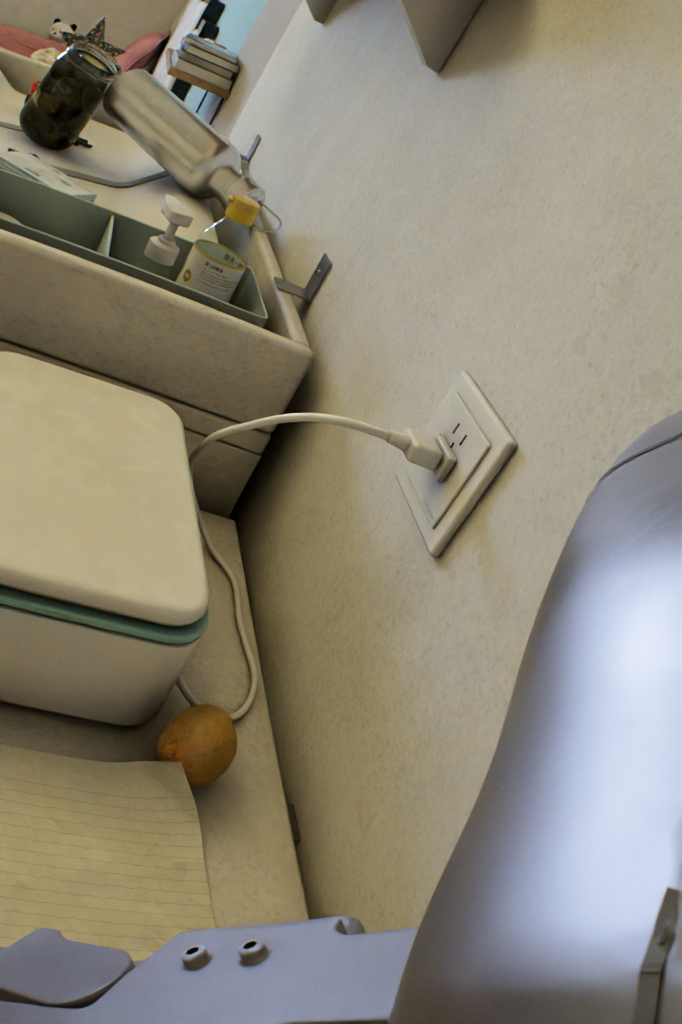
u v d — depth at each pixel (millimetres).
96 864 420
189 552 506
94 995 69
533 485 436
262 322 716
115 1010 65
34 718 476
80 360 658
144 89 962
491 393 494
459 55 677
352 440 644
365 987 57
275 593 691
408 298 628
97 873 415
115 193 996
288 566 683
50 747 466
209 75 1668
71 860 414
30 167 842
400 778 465
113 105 977
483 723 417
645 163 417
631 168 427
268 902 458
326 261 802
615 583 51
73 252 639
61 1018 66
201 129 947
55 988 72
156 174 1059
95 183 994
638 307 397
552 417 437
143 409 613
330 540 629
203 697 566
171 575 480
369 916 449
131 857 435
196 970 69
